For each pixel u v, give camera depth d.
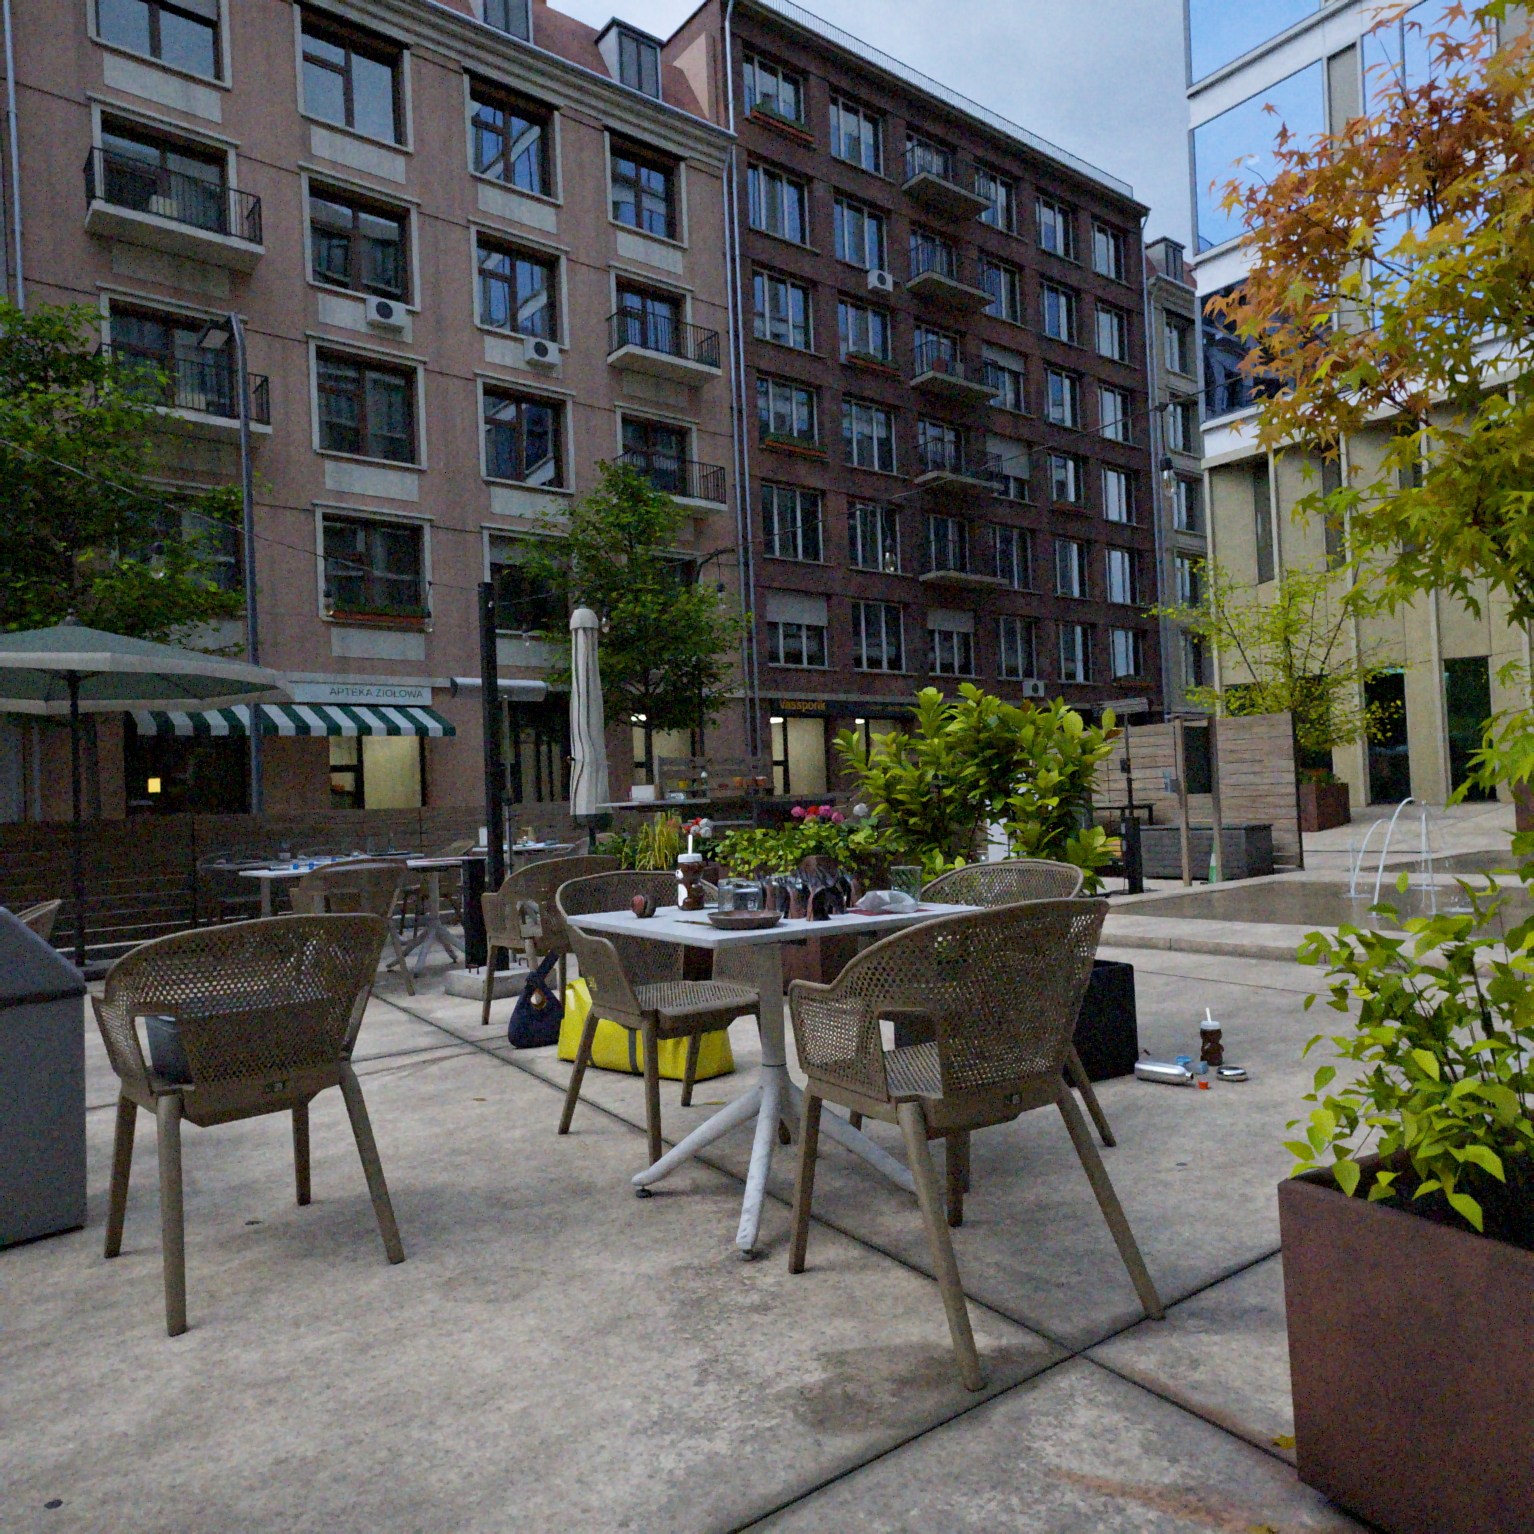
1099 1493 1.652
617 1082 4.227
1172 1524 1.579
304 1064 2.612
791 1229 2.446
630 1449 1.810
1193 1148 3.185
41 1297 2.529
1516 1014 1.354
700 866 3.072
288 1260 2.658
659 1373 2.044
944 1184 2.965
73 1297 2.519
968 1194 2.885
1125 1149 3.197
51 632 7.816
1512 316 1.637
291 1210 2.999
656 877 3.795
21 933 2.877
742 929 2.535
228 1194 3.157
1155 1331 2.128
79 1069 2.950
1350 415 1.965
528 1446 1.833
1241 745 12.575
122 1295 2.513
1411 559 1.840
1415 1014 1.566
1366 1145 3.163
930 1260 2.486
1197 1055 4.281
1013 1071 2.174
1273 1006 5.169
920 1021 3.048
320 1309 2.383
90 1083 4.654
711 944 2.379
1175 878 12.686
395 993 6.664
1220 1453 1.740
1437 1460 1.445
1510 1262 1.360
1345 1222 1.541
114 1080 4.687
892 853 6.063
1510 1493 1.371
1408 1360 1.472
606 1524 1.627
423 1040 5.205
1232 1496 1.637
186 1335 2.298
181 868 9.501
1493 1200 1.637
